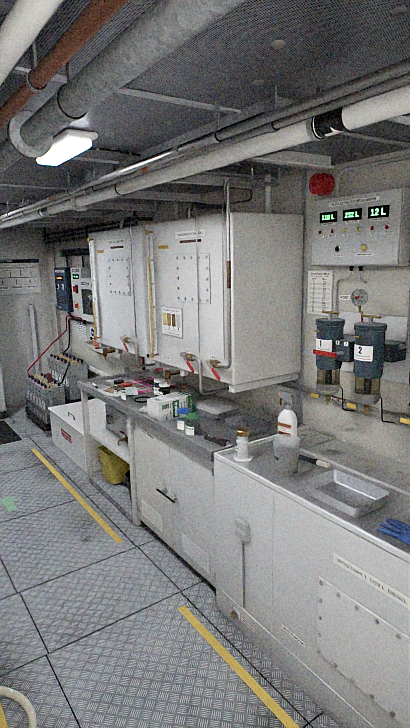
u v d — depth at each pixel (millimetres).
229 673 2009
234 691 1925
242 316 2249
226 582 2277
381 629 1533
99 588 2552
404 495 1822
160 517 2840
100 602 2447
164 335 2764
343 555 1635
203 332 2431
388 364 2087
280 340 2413
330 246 2170
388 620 1515
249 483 2019
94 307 3501
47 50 946
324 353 2044
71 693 1933
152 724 1795
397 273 2005
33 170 2153
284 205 2478
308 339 2469
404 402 2062
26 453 4398
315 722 1788
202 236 2325
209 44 937
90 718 1825
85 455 3910
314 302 2393
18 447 4547
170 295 2647
